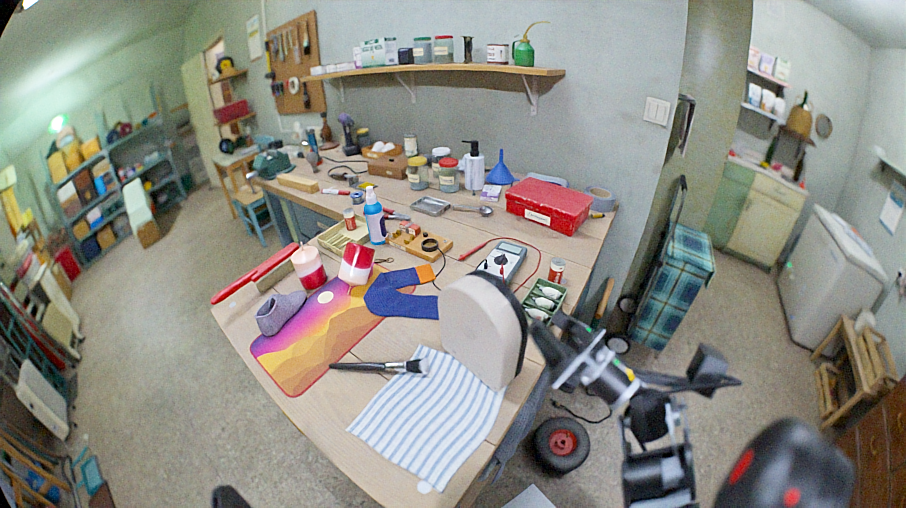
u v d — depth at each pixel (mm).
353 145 1494
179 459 925
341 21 1252
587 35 795
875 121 685
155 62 2487
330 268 770
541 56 923
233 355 1508
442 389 507
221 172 2605
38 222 1361
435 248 789
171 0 1424
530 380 518
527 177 1024
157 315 1695
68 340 1038
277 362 532
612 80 841
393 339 594
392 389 504
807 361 1232
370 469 390
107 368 1197
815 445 83
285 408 458
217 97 2787
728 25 713
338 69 1276
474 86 1130
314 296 684
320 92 1604
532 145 1145
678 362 1454
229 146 2434
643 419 301
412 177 1080
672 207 1268
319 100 1648
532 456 1148
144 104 2699
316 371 524
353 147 1476
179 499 756
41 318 836
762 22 1217
